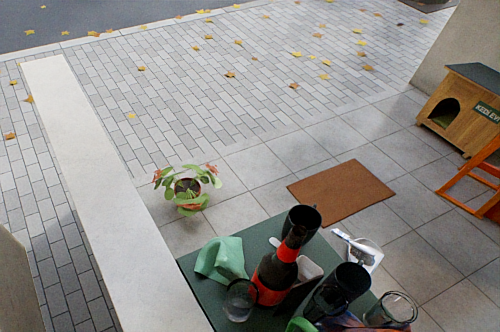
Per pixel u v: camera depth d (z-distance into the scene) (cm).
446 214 195.6
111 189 89.9
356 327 63.1
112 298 71.3
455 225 190.8
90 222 83.3
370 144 231.9
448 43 240.8
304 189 205.3
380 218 193.2
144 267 75.9
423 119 238.1
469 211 195.6
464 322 156.9
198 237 183.9
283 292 59.8
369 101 262.5
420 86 271.2
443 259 177.3
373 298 71.5
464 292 166.1
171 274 74.9
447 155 226.1
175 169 215.2
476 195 204.7
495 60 220.2
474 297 164.5
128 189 90.0
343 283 72.7
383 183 209.0
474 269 173.9
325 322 67.4
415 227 189.7
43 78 121.9
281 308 64.3
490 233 187.8
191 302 71.0
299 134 237.5
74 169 94.3
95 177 92.5
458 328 155.2
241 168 216.4
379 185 207.9
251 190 205.1
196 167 192.6
